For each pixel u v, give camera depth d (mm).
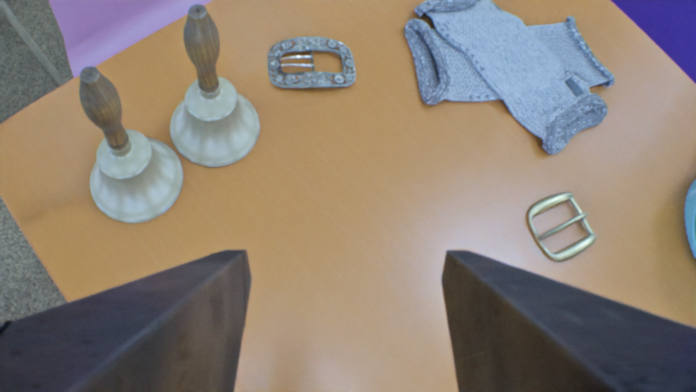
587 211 520
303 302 445
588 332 60
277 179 482
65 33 773
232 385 108
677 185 551
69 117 473
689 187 553
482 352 90
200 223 456
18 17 1344
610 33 619
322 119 512
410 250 477
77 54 803
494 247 490
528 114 542
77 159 460
